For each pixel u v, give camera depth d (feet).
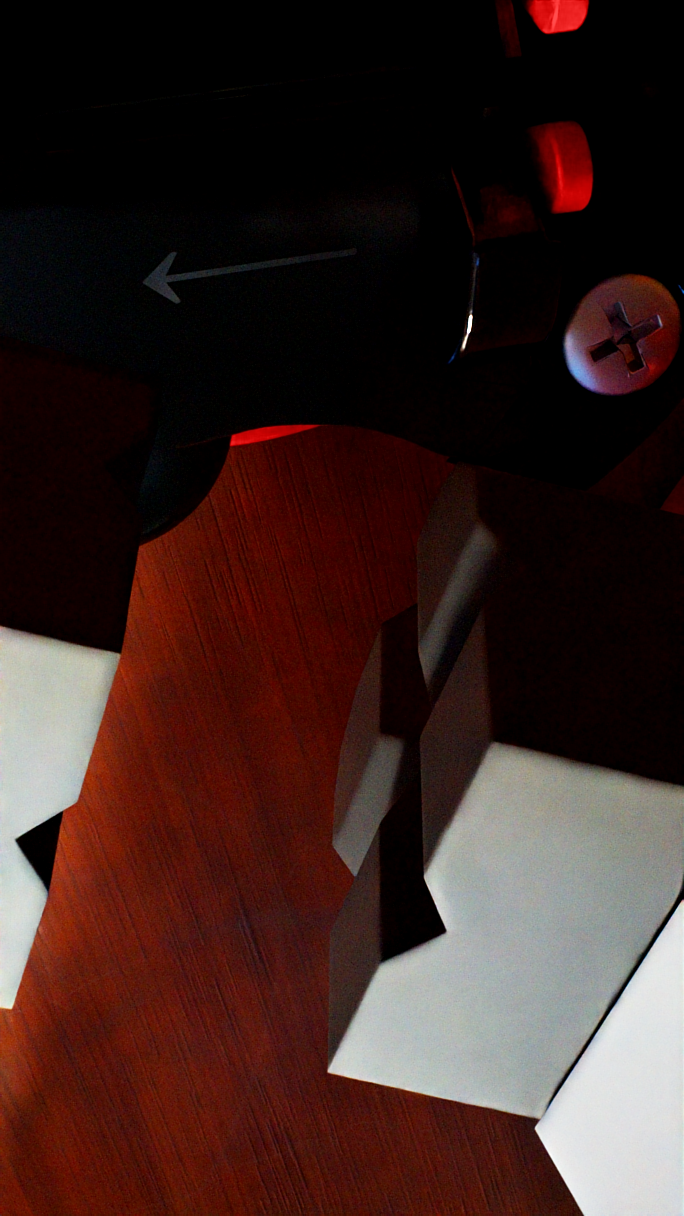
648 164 0.349
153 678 0.528
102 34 0.305
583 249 0.353
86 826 0.542
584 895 0.210
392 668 0.254
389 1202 0.631
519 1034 0.226
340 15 0.312
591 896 0.210
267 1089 0.598
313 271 0.333
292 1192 0.619
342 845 0.257
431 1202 0.636
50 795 0.202
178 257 0.325
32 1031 0.568
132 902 0.557
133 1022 0.575
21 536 0.197
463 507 0.232
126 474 0.216
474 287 0.324
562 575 0.220
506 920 0.213
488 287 0.325
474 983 0.220
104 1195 0.601
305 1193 0.621
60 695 0.192
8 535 0.196
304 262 0.331
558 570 0.220
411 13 0.315
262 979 0.580
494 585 0.223
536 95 0.338
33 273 0.320
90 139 0.312
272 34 0.311
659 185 0.351
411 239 0.334
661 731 0.204
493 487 0.229
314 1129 0.610
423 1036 0.227
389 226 0.331
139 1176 0.601
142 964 0.567
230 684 0.534
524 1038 0.226
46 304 0.324
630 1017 0.218
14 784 0.201
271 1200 0.618
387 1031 0.226
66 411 0.215
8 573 0.192
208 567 0.518
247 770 0.547
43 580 0.193
